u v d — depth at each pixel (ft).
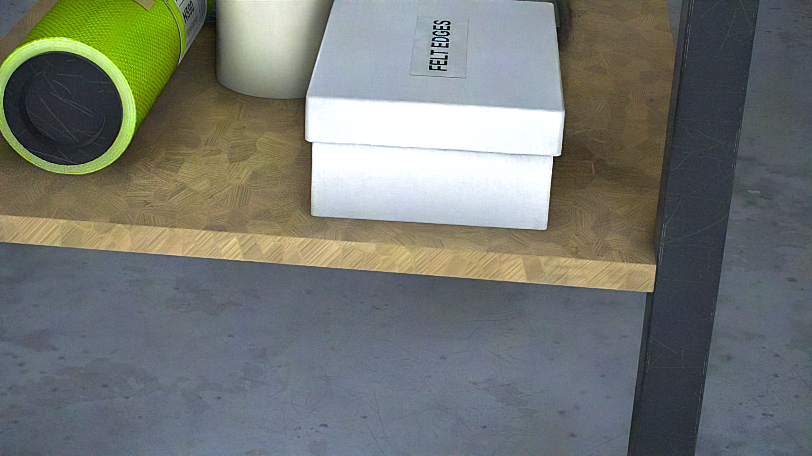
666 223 3.698
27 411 4.901
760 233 6.264
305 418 4.936
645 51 5.088
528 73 3.955
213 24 5.133
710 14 3.484
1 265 5.741
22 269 5.721
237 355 5.255
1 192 3.942
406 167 3.832
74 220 3.824
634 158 4.311
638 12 5.440
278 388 5.084
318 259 3.815
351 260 3.809
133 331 5.364
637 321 5.583
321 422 4.920
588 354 5.364
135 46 4.075
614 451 4.850
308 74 4.571
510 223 3.881
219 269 5.789
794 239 6.229
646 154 4.340
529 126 3.757
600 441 4.895
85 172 4.052
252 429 4.868
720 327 5.572
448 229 3.870
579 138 4.419
